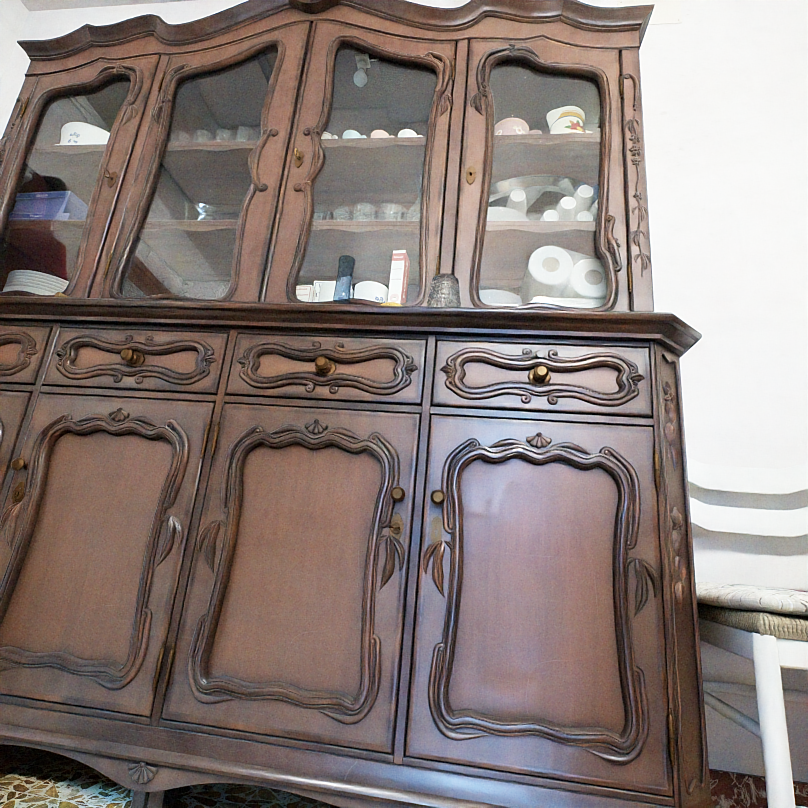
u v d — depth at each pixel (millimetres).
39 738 920
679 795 796
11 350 1206
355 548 976
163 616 973
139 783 885
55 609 1012
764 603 838
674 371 1059
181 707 921
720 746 1177
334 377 1069
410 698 881
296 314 1098
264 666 933
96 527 1053
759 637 825
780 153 1614
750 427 1378
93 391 1144
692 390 1427
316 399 1076
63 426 1113
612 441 967
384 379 1068
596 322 1009
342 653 924
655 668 849
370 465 1021
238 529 1015
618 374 1007
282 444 1044
